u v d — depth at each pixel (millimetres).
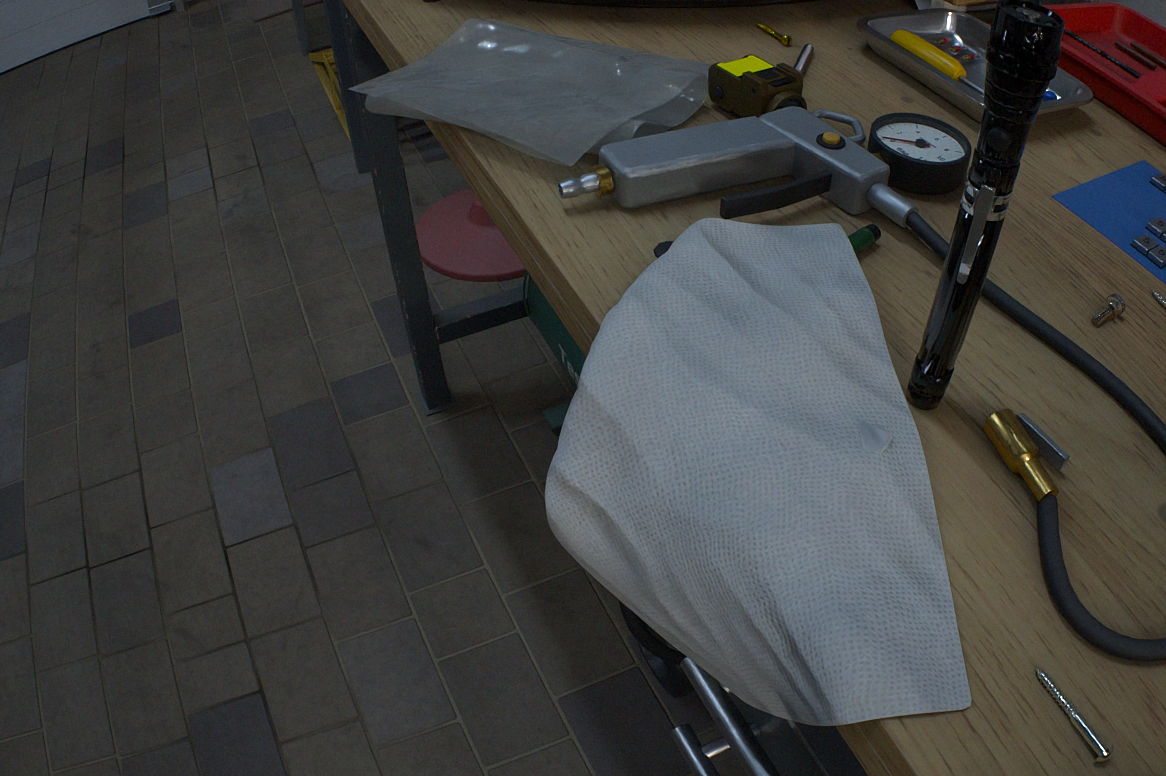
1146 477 309
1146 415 322
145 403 1528
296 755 1074
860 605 275
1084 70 525
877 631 269
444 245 1765
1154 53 594
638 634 796
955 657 262
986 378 349
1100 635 256
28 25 2736
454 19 611
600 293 389
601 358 352
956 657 262
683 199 437
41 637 1179
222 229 1902
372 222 1881
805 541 293
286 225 1893
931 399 332
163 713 1106
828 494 303
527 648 1194
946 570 286
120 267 1828
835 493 303
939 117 500
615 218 427
